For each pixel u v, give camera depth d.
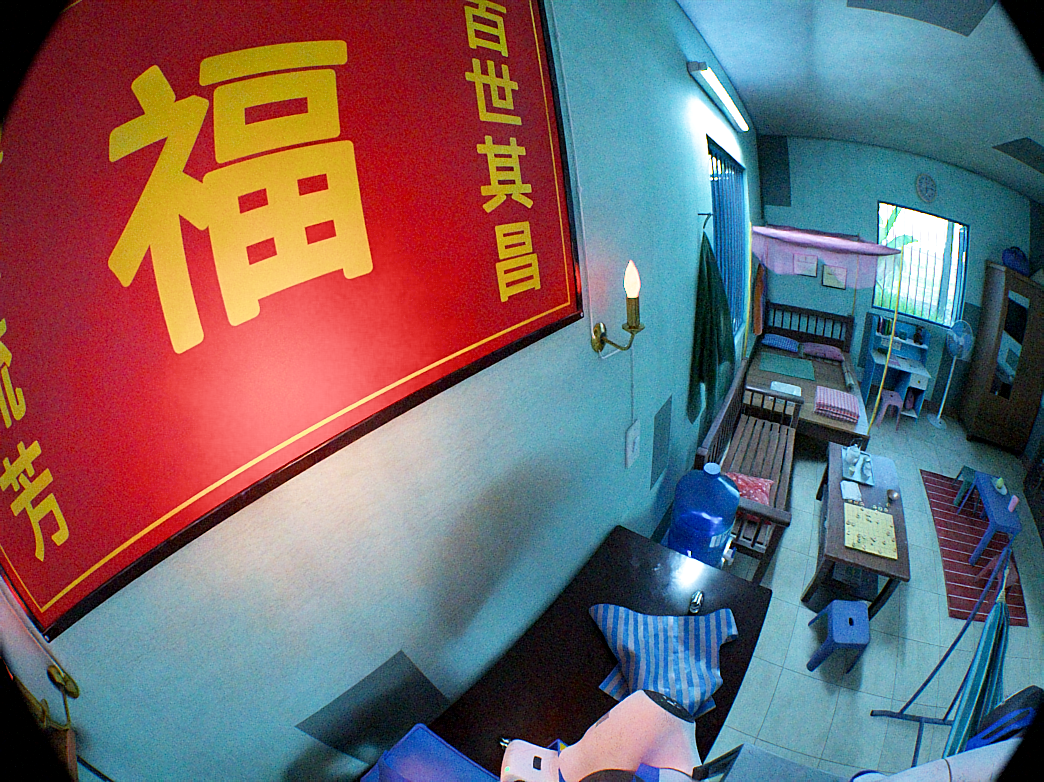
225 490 0.235
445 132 0.345
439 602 0.497
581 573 0.849
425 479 0.443
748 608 0.634
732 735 0.905
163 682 0.140
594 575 0.836
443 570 0.494
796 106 1.679
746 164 2.011
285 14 0.155
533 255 0.501
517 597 0.666
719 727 0.417
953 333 1.743
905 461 1.840
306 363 0.290
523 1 0.356
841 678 0.865
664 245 0.897
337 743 0.349
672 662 0.572
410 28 0.262
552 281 0.544
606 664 0.613
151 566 0.158
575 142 0.538
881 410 2.311
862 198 2.213
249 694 0.242
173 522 0.187
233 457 0.241
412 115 0.307
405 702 0.465
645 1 0.638
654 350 0.951
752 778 0.353
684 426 1.370
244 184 0.201
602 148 0.601
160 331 0.169
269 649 0.276
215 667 0.210
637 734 0.216
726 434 2.059
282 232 0.244
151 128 0.105
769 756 0.382
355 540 0.371
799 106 1.659
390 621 0.426
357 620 0.381
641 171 0.735
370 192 0.301
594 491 0.826
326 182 0.263
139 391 0.157
